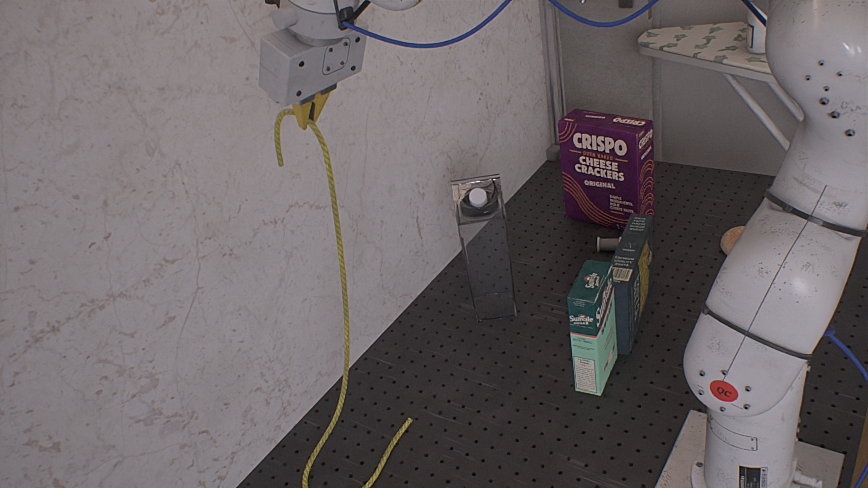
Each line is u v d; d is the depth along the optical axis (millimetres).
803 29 522
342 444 1073
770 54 558
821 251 596
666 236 1370
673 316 1186
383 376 1179
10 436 749
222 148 909
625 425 1018
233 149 924
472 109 1383
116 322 829
